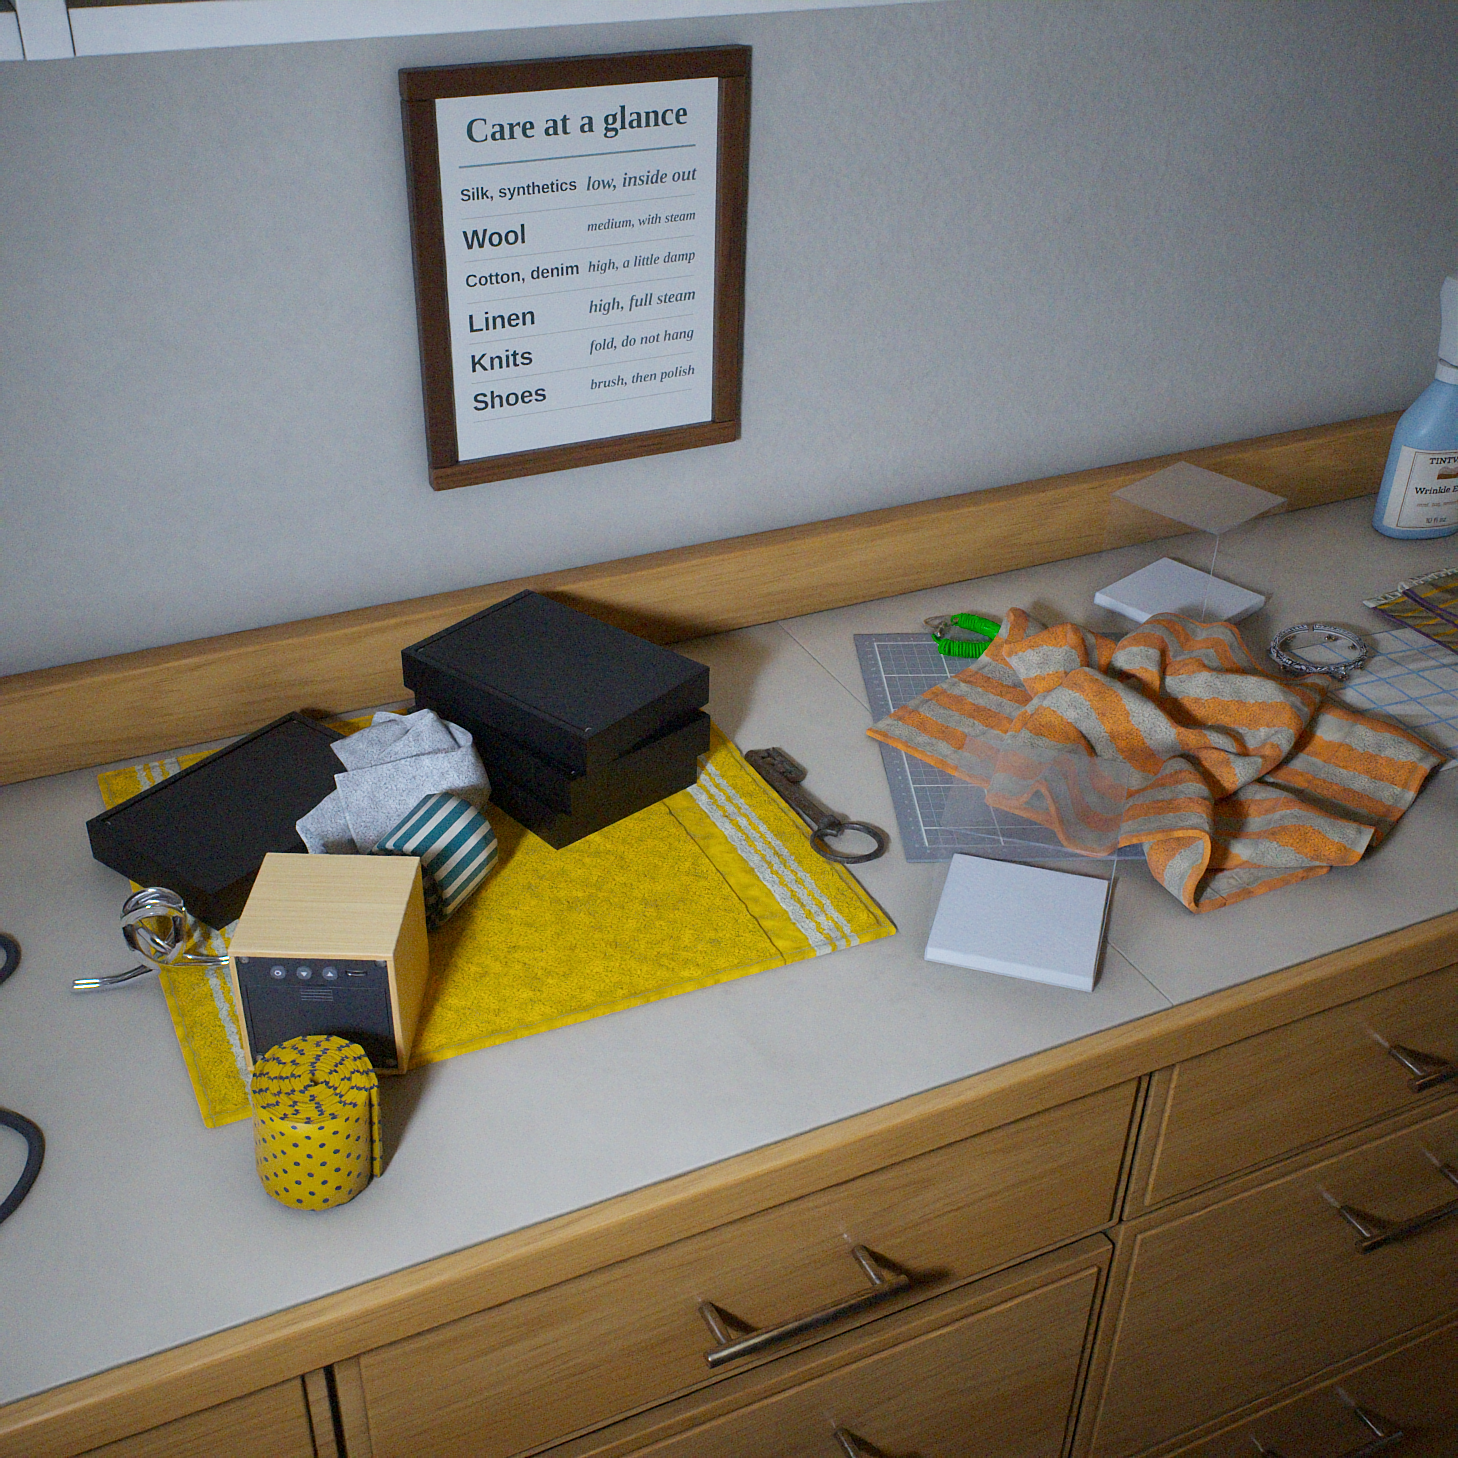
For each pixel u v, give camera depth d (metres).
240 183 1.060
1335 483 1.586
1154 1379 1.222
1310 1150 1.167
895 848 1.122
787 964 1.020
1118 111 1.314
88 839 1.112
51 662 1.163
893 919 1.059
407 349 1.161
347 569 1.224
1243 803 1.152
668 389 1.256
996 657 1.315
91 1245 0.832
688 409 1.272
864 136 1.231
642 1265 0.905
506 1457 0.937
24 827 1.122
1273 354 1.512
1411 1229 1.199
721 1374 0.993
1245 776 1.148
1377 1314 1.330
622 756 1.098
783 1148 0.895
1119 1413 1.225
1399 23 1.389
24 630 1.143
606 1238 0.856
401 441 1.193
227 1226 0.843
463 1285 0.827
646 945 1.026
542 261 1.164
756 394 1.300
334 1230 0.843
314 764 1.134
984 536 1.431
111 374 1.084
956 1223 1.013
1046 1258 1.102
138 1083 0.926
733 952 1.023
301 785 1.113
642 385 1.245
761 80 1.175
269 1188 0.850
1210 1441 1.314
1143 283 1.409
